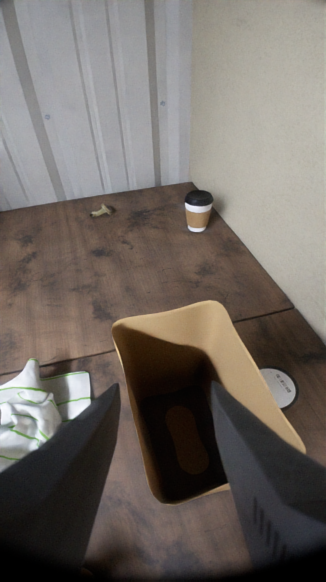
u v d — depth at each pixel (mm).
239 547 310
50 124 786
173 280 646
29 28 602
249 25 469
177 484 371
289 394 380
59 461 64
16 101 701
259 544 60
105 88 734
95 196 916
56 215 846
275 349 517
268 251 635
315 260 497
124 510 349
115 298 613
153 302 602
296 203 507
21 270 683
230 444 80
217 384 103
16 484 56
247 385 284
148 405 453
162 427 428
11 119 730
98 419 83
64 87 707
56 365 507
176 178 999
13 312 594
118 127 820
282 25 398
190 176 979
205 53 649
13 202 907
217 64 616
